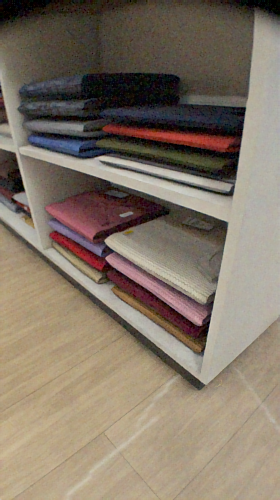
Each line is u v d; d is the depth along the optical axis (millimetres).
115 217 743
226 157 359
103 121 539
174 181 426
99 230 682
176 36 555
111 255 672
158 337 630
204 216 754
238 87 522
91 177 945
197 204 370
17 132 719
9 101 664
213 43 508
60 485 485
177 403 617
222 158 357
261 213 350
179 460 520
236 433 558
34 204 858
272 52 216
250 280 436
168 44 580
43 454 531
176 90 631
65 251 882
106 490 480
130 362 708
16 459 521
